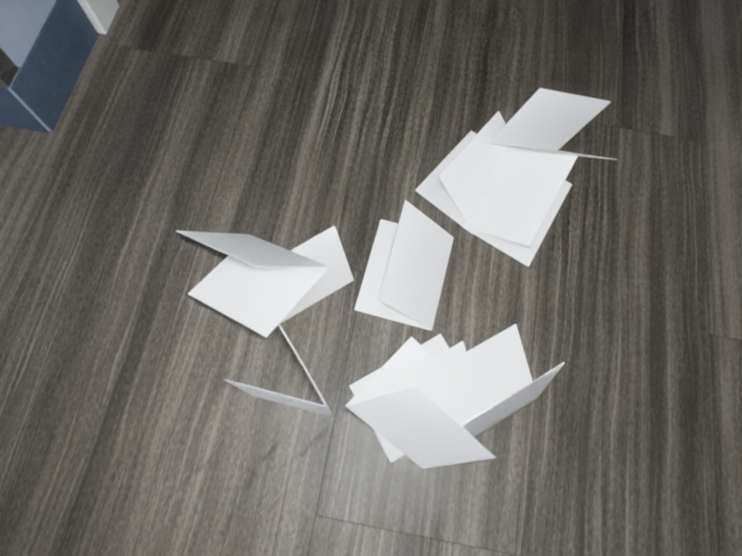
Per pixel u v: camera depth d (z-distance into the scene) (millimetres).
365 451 639
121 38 855
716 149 797
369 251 730
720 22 886
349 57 847
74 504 614
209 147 785
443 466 635
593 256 733
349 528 609
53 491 618
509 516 616
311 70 837
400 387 596
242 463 633
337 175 771
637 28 878
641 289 717
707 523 616
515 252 727
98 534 603
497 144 719
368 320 696
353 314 699
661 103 825
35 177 764
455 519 614
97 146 783
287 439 643
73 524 606
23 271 713
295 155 782
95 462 630
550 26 877
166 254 725
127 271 715
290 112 809
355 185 766
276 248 612
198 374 669
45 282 708
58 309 695
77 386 661
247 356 678
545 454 641
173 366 672
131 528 606
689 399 666
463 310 703
